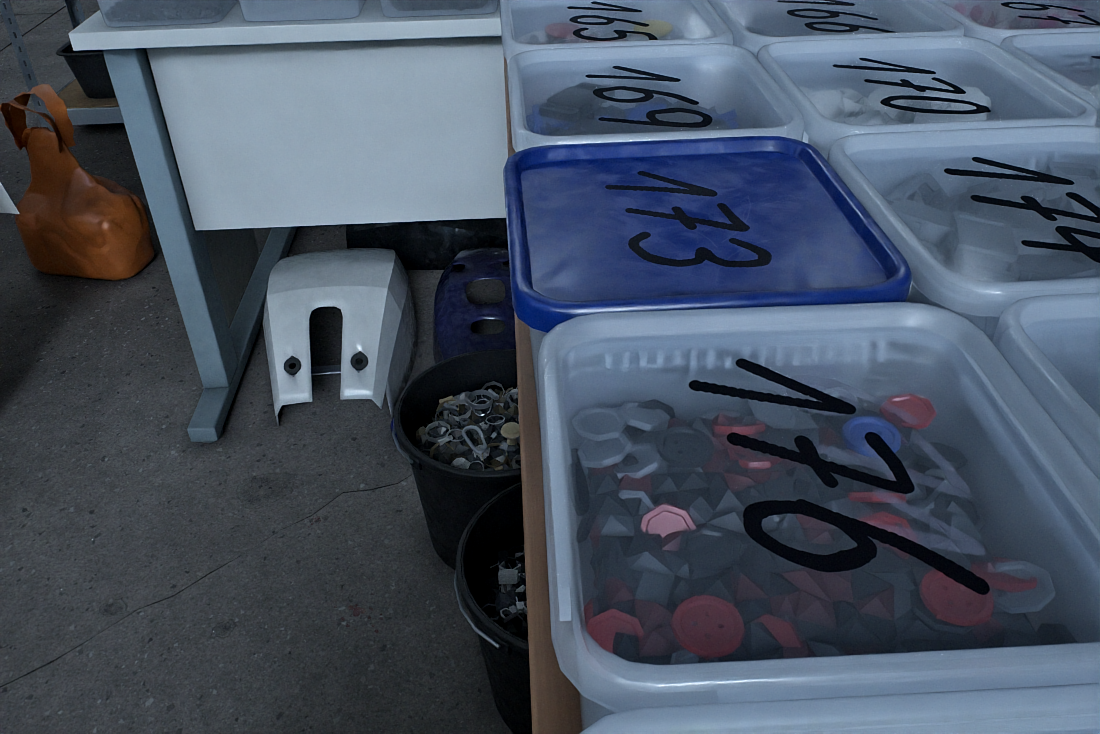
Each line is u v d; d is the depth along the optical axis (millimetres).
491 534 1182
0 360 1884
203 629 1318
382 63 1416
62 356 1892
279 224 1566
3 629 1323
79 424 1708
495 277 1884
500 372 1464
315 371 1727
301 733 1180
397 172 1523
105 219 2042
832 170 527
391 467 1596
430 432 1356
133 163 2714
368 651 1283
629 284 442
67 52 2748
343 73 1421
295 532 1473
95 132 2926
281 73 1416
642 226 491
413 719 1194
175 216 1507
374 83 1433
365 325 1674
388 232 2130
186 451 1640
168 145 1464
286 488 1557
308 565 1415
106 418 1721
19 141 2026
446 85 1442
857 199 497
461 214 1575
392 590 1372
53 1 4327
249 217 1555
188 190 1520
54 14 4132
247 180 1516
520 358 582
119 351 1904
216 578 1396
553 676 390
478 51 1413
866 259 458
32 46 3725
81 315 2022
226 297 1764
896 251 448
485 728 1182
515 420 1381
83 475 1592
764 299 416
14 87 3306
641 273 450
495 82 1443
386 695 1224
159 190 1479
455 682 1239
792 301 417
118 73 1366
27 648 1295
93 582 1393
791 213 501
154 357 1884
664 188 530
